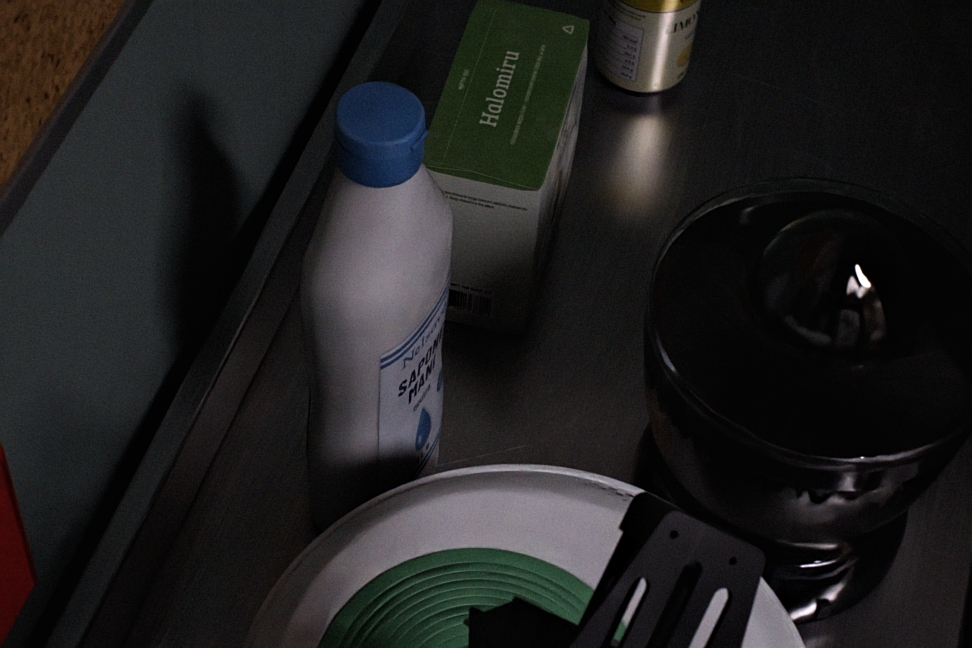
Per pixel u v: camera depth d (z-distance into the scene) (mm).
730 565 585
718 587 585
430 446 990
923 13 1306
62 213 807
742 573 587
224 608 973
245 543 999
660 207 1173
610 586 572
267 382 1068
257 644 787
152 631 962
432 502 815
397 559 799
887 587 1007
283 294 1082
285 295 1087
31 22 677
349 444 926
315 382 899
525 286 1062
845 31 1289
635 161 1197
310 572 797
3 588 694
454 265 1062
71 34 715
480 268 1058
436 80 1233
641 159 1199
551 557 804
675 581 578
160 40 867
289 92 1100
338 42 1178
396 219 821
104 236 864
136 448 998
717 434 855
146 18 842
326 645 770
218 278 1061
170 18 872
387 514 813
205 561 990
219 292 1071
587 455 1049
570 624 605
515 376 1082
